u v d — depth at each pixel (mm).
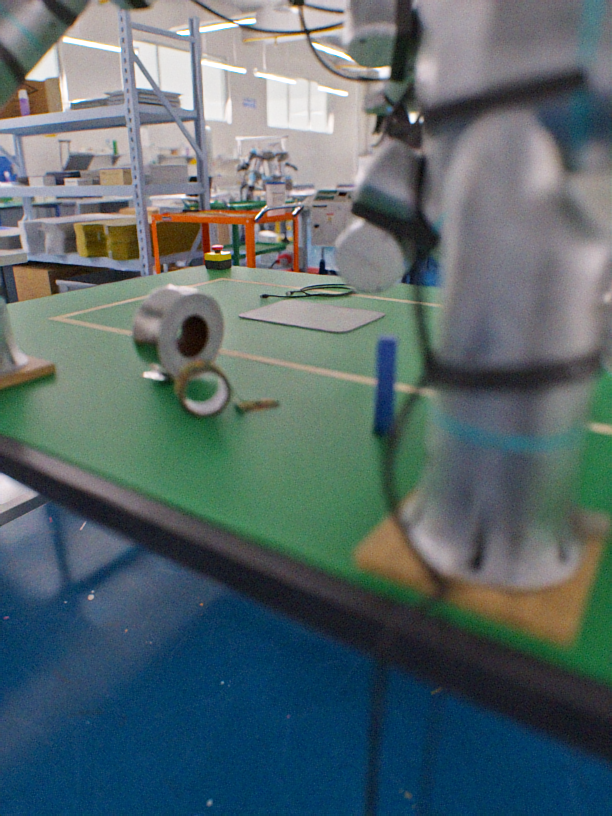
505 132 355
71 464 692
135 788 1090
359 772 1123
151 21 9007
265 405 855
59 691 1303
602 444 728
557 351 392
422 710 1258
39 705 1266
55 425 793
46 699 1282
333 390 913
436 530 479
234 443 738
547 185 368
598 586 476
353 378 965
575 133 345
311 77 13108
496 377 408
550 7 328
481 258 389
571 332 388
